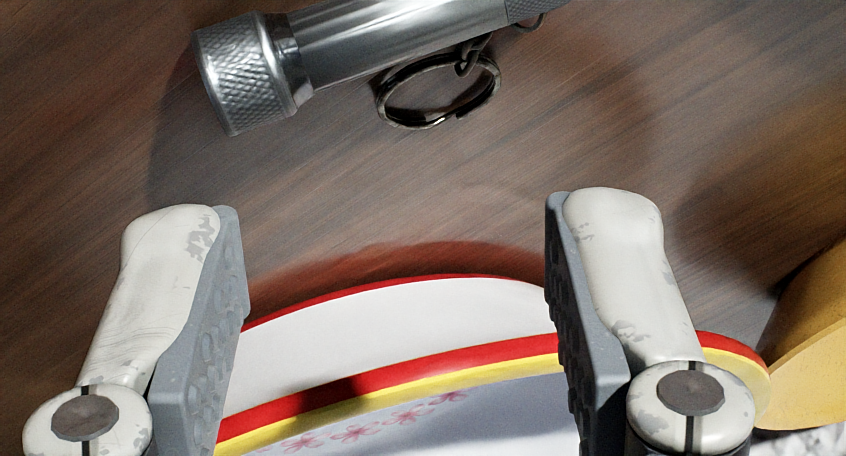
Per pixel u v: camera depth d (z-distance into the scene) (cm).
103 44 20.9
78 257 26.9
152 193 25.5
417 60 24.0
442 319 29.2
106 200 25.2
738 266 38.9
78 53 21.0
